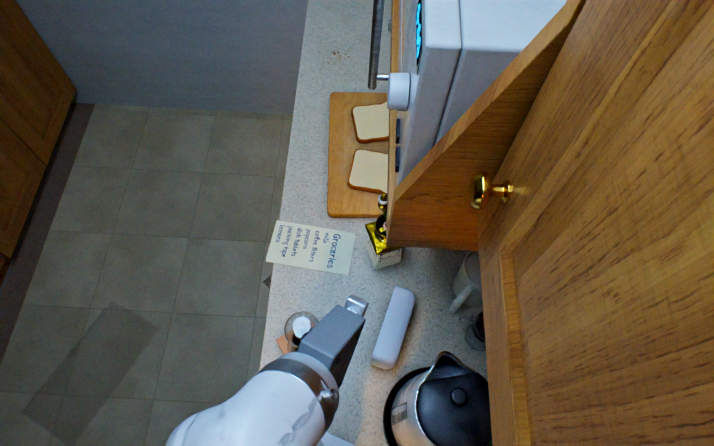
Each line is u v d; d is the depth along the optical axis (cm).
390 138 72.3
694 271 19.8
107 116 231.5
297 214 109.7
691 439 19.5
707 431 18.6
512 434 39.7
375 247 95.7
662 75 23.7
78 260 199.0
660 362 21.7
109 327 187.3
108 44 200.8
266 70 209.6
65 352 182.7
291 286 102.2
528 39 43.4
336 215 108.5
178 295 193.6
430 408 71.4
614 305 25.7
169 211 210.0
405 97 55.0
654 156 22.9
